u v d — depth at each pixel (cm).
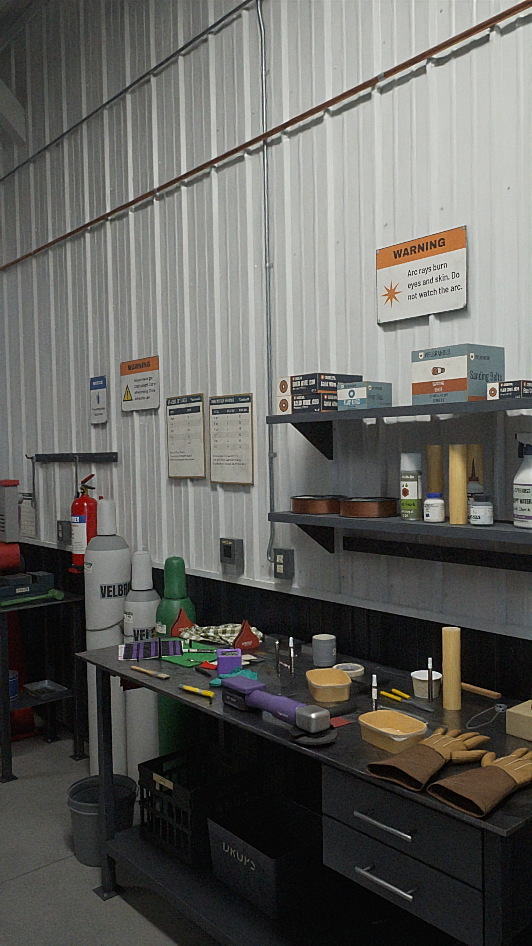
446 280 237.8
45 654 437.1
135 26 370.8
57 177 440.0
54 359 450.4
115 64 386.7
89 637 375.0
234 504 326.5
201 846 276.5
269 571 310.4
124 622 359.1
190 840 263.7
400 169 252.4
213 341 333.4
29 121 462.4
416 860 172.0
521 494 201.3
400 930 227.5
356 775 184.4
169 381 360.0
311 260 285.6
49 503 464.4
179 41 341.6
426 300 243.8
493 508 230.6
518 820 150.8
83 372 425.1
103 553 370.6
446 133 238.2
